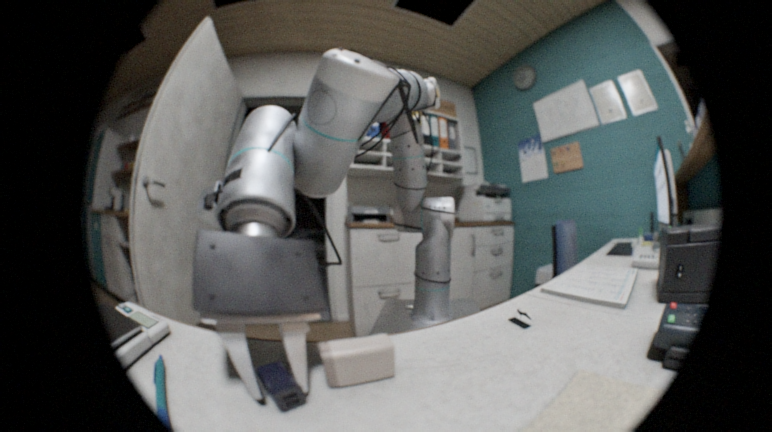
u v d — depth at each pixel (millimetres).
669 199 209
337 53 168
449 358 185
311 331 1322
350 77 172
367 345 154
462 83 2297
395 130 577
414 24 1354
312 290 161
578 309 222
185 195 718
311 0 915
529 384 110
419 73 2087
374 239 1314
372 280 1288
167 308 407
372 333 531
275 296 134
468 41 1517
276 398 80
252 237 148
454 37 1490
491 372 146
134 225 270
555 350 148
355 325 1216
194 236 820
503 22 1144
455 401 113
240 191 147
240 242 137
